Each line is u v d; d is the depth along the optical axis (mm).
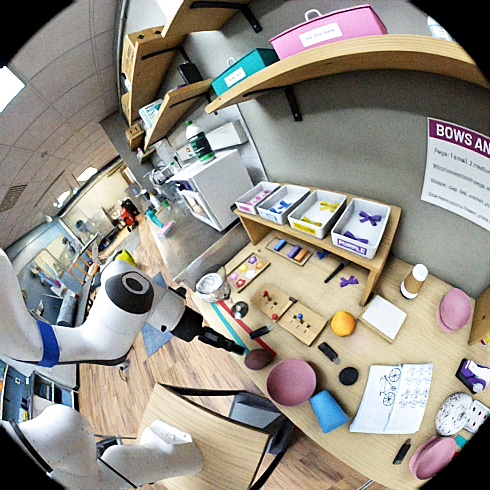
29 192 1230
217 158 596
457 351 122
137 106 772
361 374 268
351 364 300
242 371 1039
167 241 902
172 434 256
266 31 186
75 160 2199
